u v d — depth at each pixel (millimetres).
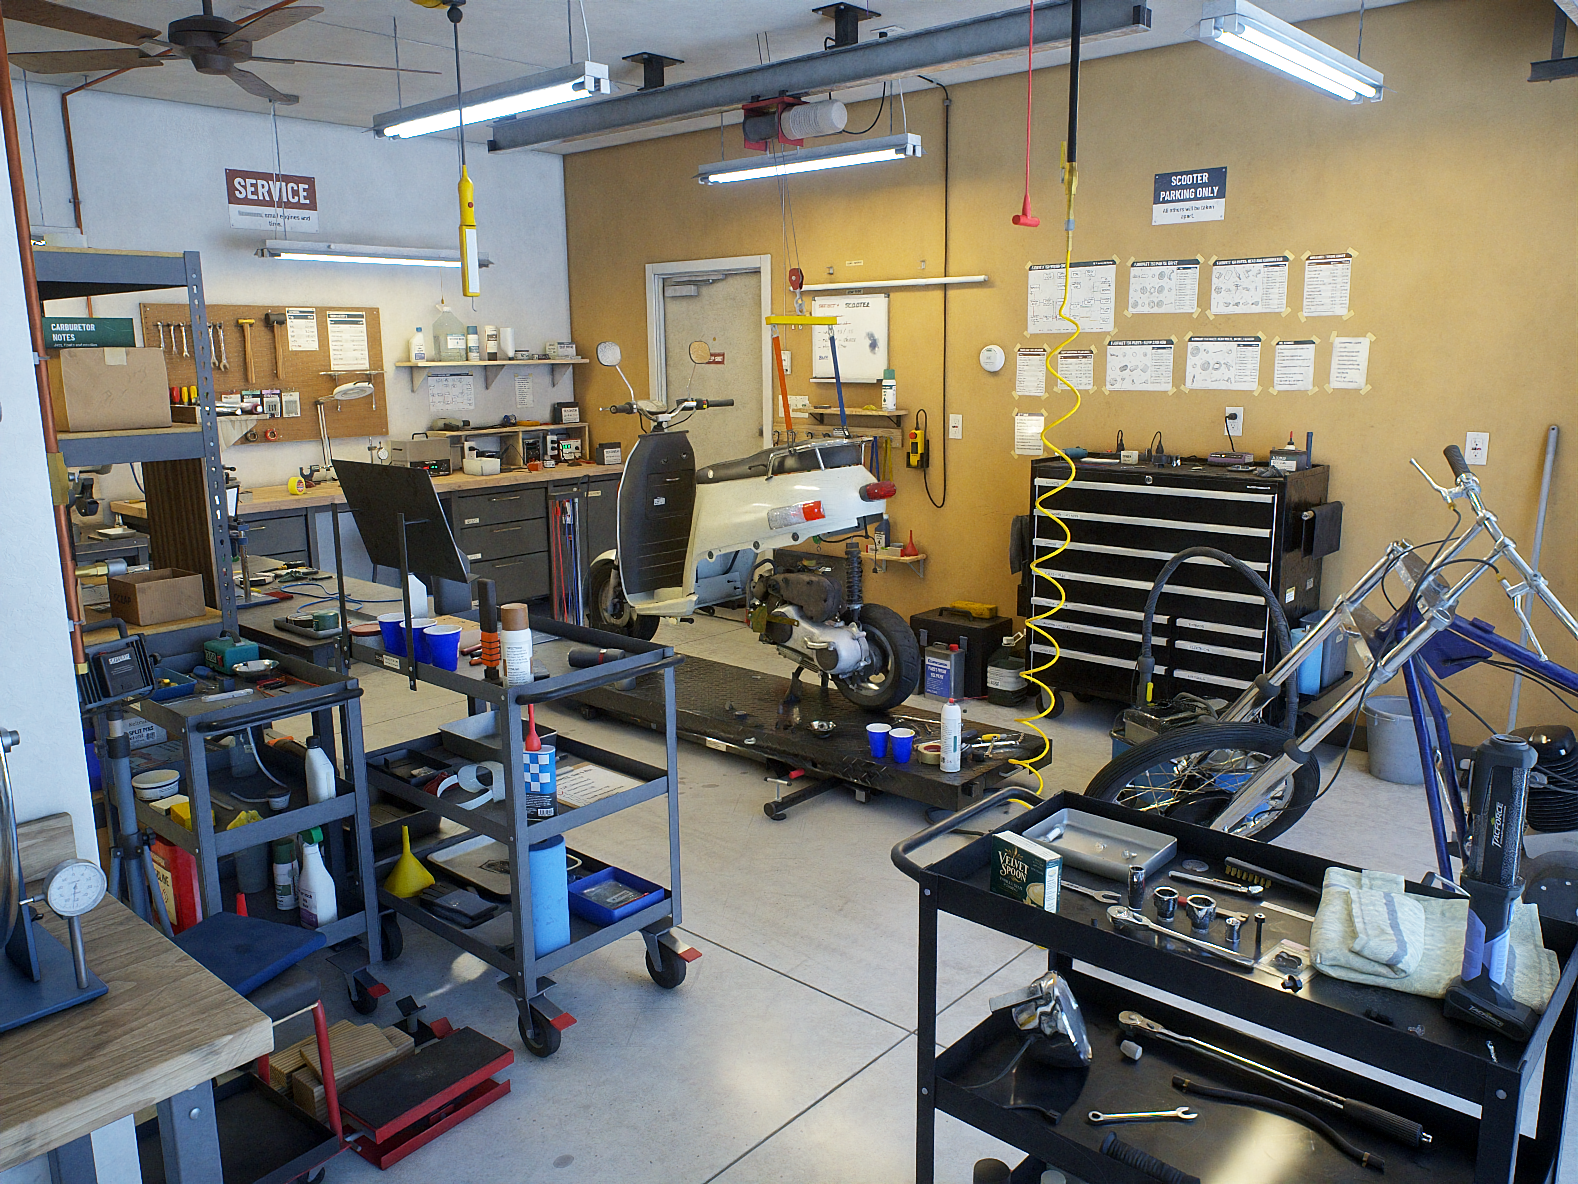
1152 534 4631
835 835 3940
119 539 5146
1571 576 4139
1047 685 5053
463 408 7008
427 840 3440
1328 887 1697
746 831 3981
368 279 6472
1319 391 4597
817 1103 2548
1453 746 4470
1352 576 4621
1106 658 4813
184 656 3009
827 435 6200
